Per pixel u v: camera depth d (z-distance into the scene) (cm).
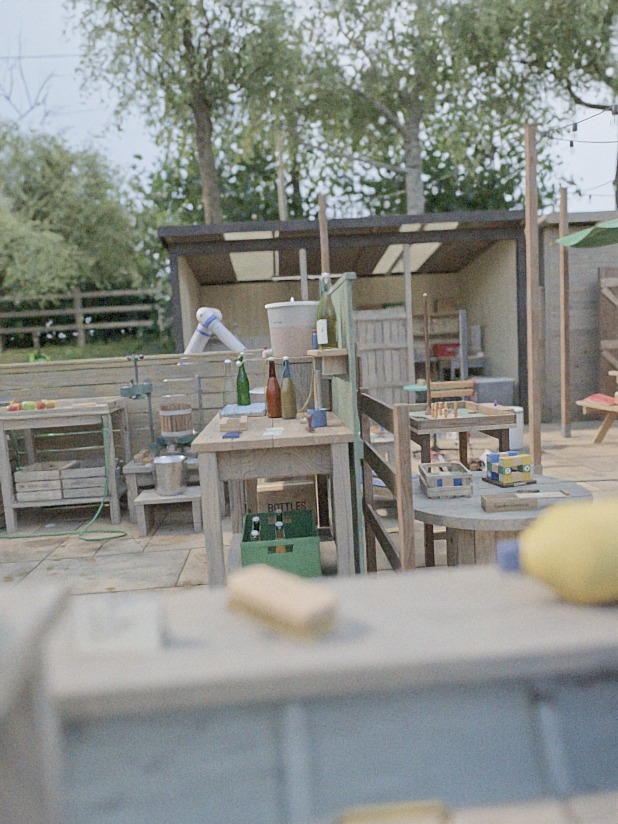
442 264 980.3
